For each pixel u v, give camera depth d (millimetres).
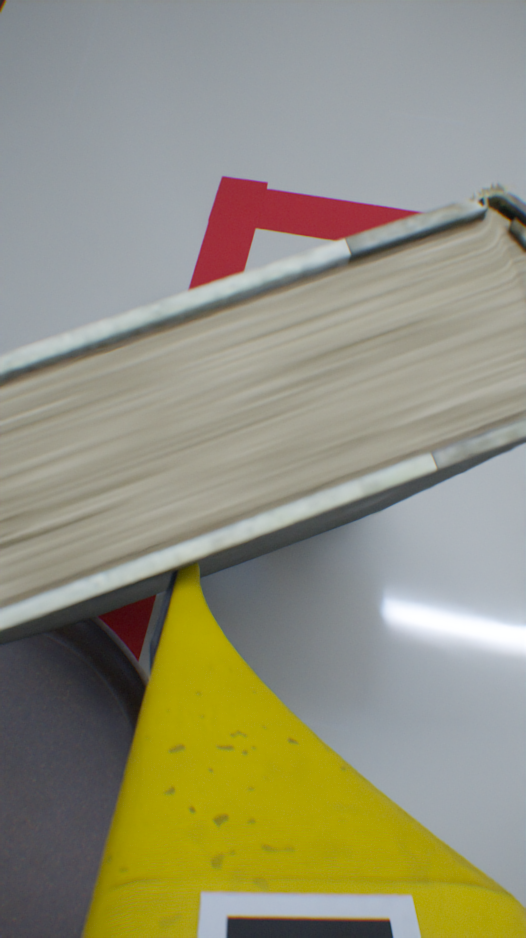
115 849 71
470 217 135
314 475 130
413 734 327
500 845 310
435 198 414
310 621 345
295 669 339
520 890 304
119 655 323
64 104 455
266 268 132
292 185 423
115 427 130
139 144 441
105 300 408
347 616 345
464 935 61
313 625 345
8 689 339
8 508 127
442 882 66
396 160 424
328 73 448
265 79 450
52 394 130
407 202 414
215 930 60
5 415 129
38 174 439
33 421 129
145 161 436
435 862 68
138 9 476
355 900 63
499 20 452
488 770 320
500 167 417
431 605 344
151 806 75
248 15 468
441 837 313
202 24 468
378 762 324
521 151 420
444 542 353
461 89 437
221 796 77
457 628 340
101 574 123
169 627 117
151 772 81
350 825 73
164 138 441
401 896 64
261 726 90
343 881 66
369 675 336
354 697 333
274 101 444
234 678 101
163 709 93
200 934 60
